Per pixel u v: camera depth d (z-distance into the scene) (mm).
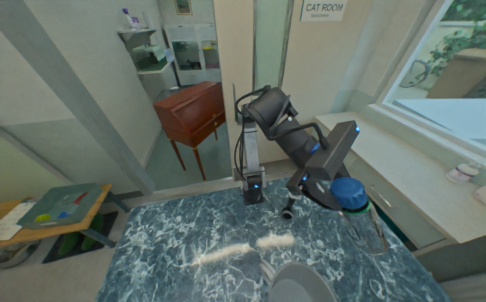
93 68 1370
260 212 628
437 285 450
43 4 1023
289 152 270
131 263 500
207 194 696
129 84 1904
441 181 799
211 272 479
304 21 901
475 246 818
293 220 601
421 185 782
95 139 1130
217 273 477
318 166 192
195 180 1816
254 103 277
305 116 1381
